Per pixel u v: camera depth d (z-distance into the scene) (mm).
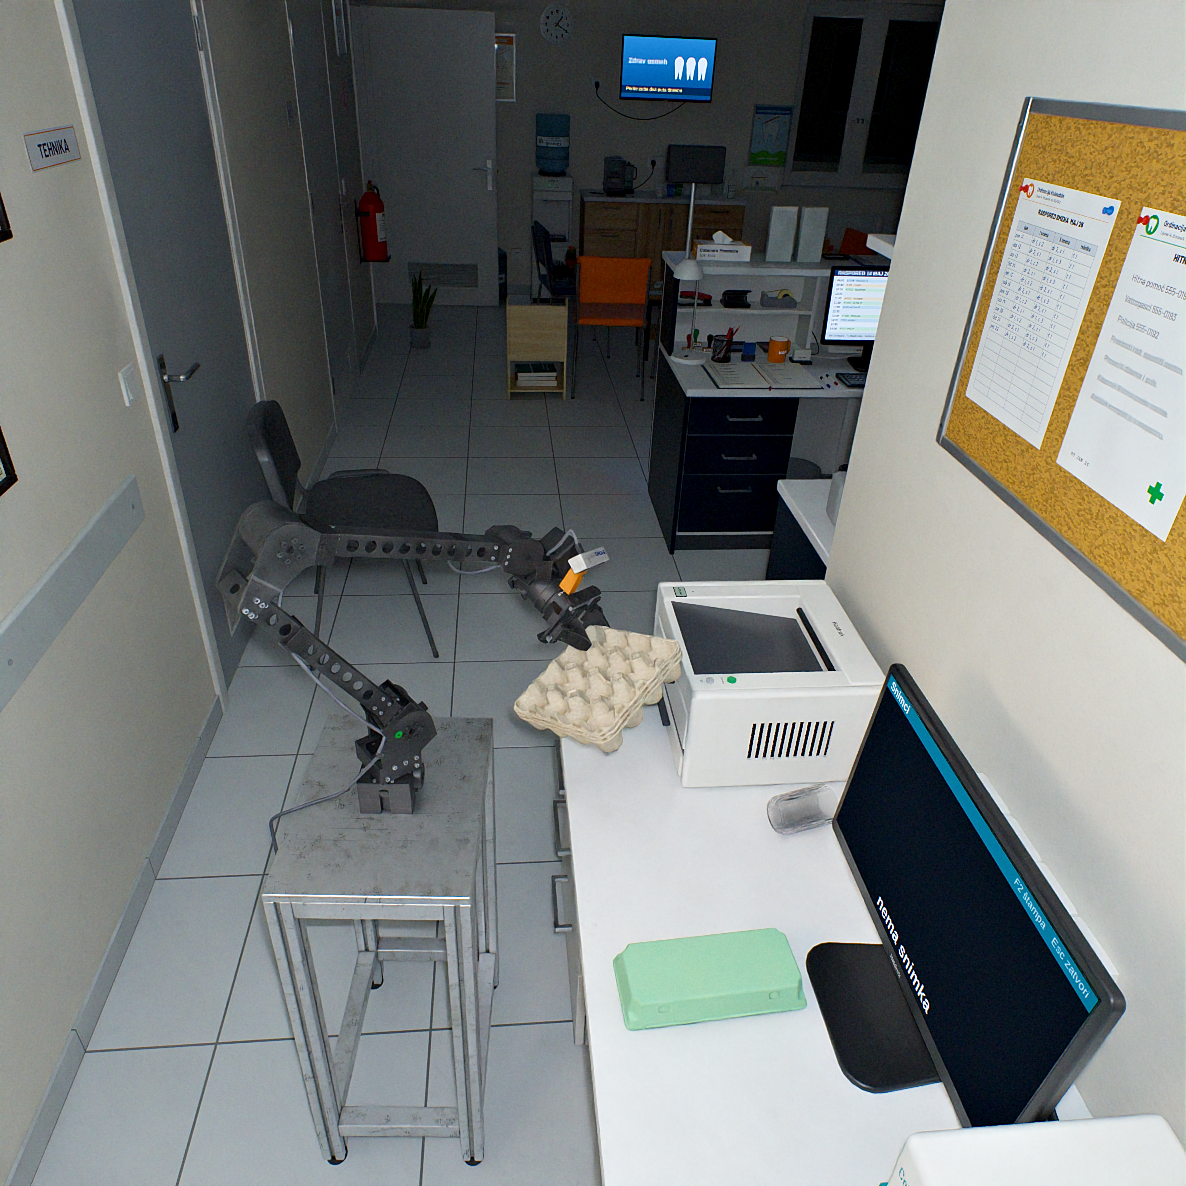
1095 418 1024
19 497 1633
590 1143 1721
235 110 3027
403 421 4975
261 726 2725
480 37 6264
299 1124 1730
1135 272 957
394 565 3598
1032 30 1152
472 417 5071
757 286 3834
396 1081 1809
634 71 6814
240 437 3034
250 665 2987
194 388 2584
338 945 2076
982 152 1275
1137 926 985
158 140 2337
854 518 1758
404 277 7093
